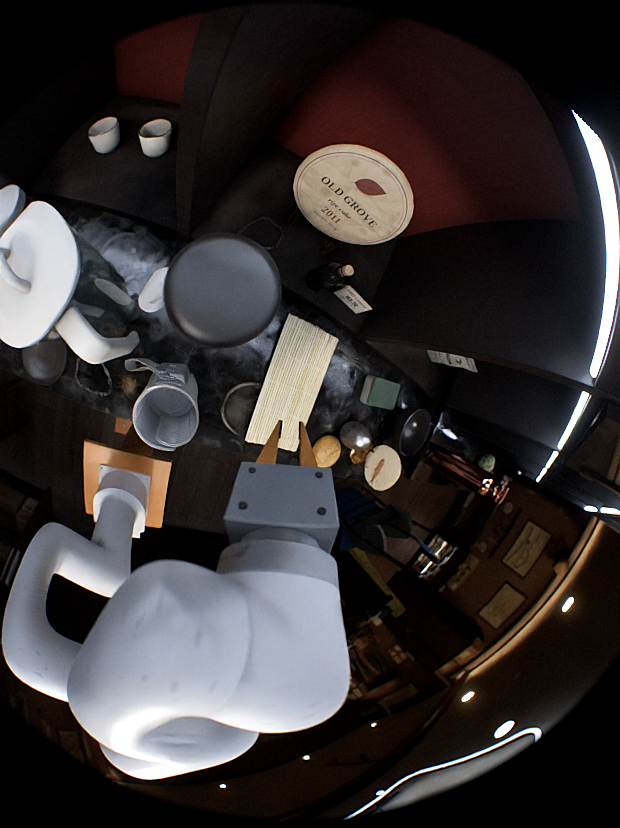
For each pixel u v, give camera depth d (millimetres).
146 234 250
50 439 797
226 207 267
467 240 253
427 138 130
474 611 2176
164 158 185
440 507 3133
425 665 1888
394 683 2198
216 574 82
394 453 481
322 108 140
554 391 315
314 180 223
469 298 247
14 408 640
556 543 1558
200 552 1134
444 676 1708
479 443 862
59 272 85
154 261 273
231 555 111
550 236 118
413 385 600
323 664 59
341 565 1533
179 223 224
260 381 414
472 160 123
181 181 132
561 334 129
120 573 239
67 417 828
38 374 226
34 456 756
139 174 182
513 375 424
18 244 54
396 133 147
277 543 112
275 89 70
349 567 1536
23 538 468
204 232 271
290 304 390
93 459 395
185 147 86
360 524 1206
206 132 75
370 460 530
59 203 142
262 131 162
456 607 2488
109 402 309
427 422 583
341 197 240
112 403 312
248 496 152
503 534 2432
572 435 190
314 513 142
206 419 393
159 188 210
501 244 197
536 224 134
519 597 1653
